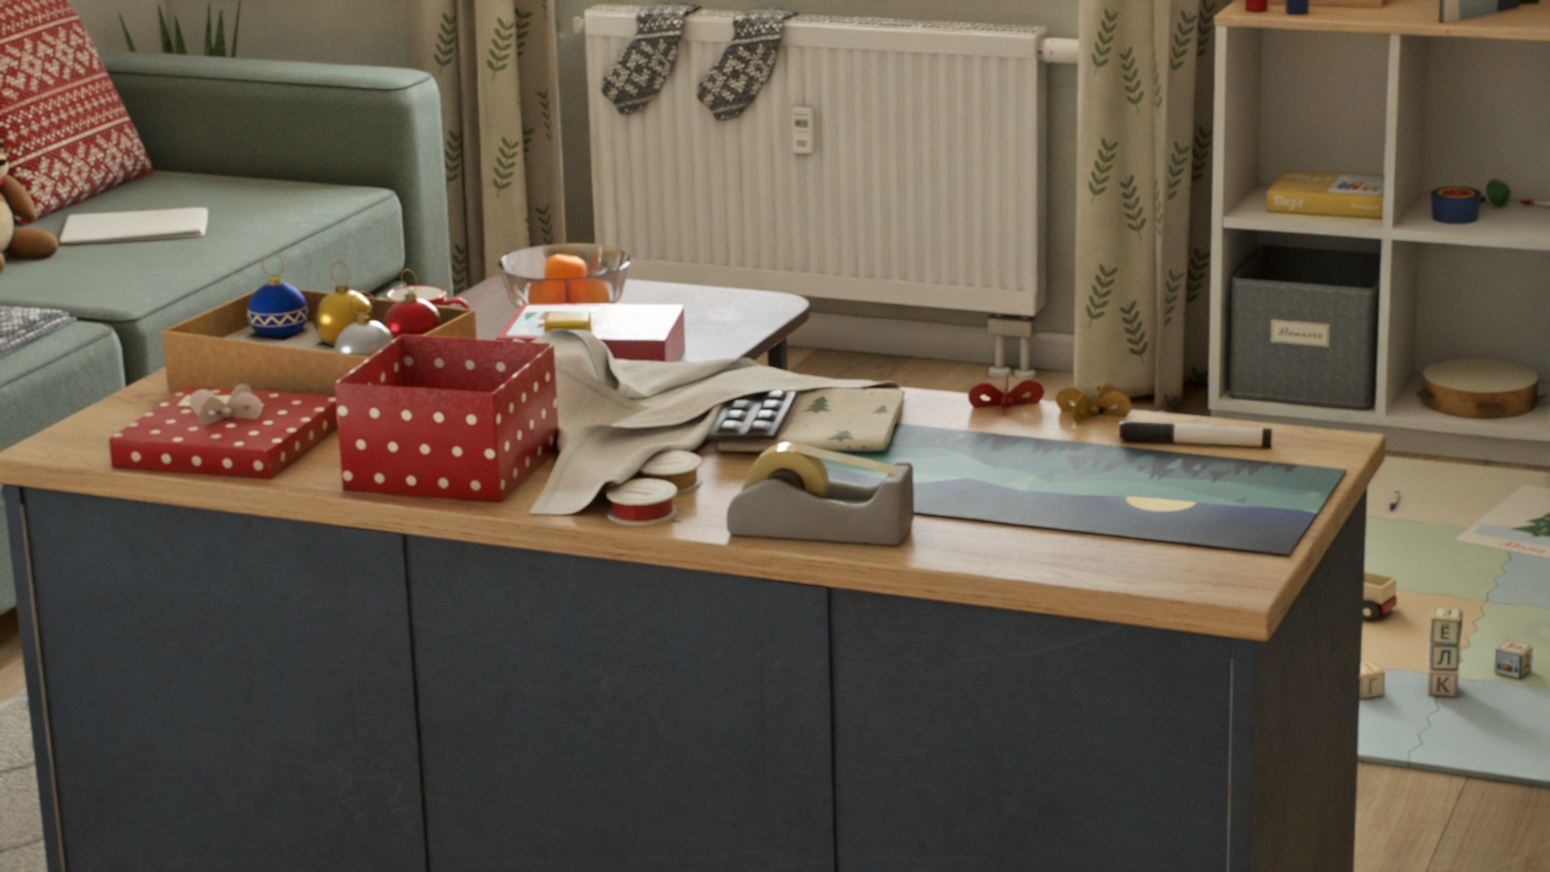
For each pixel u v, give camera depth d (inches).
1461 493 196.16
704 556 98.84
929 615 96.48
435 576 103.40
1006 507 100.76
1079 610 94.20
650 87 226.04
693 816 102.37
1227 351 209.49
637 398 113.14
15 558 110.11
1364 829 151.75
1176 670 93.73
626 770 102.84
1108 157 210.06
